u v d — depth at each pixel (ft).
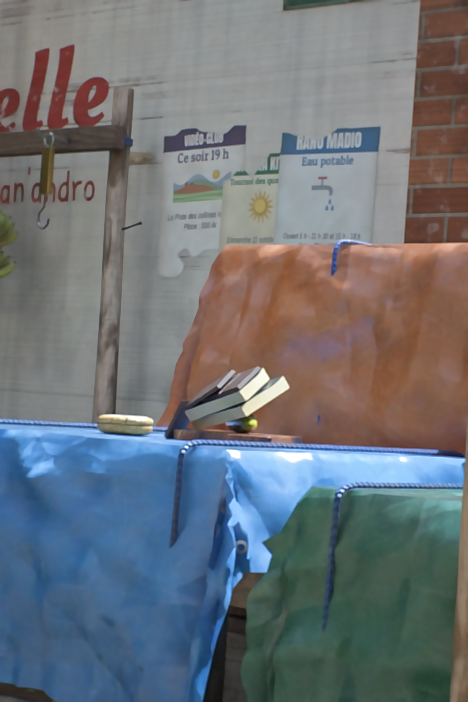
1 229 16.778
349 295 11.304
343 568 7.737
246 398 9.668
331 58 15.373
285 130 15.665
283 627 7.927
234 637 12.039
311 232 15.371
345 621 7.673
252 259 12.038
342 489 7.799
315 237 15.337
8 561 9.164
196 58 16.455
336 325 11.392
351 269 11.435
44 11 17.922
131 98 16.341
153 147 16.747
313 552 7.838
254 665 7.908
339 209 15.182
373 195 14.948
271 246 12.012
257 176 15.834
